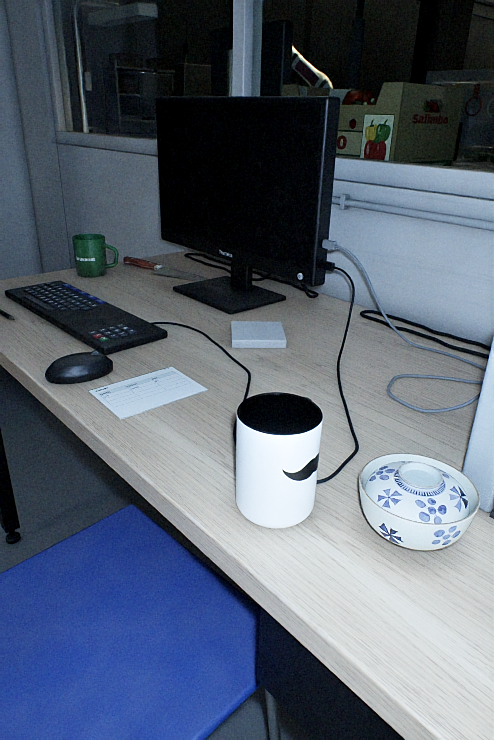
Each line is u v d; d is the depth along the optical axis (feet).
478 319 3.422
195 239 4.276
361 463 2.212
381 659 1.413
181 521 1.947
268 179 3.504
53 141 7.298
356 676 1.414
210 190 3.971
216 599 2.715
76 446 6.588
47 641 2.476
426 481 1.740
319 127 3.096
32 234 8.489
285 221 3.491
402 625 1.510
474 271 3.358
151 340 3.293
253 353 3.199
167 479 2.081
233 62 4.499
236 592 2.759
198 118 3.859
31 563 2.897
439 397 2.755
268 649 1.802
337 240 4.096
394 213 3.608
